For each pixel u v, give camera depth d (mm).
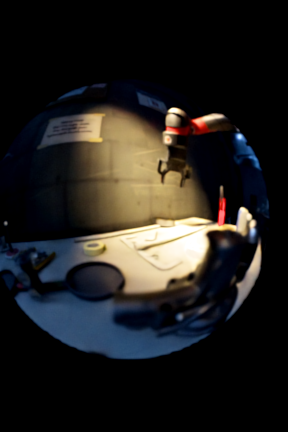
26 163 257
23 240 304
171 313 55
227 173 1324
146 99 432
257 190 1770
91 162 410
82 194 418
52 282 125
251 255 66
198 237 226
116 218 497
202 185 788
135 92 378
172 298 74
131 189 508
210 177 872
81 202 421
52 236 380
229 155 1291
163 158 565
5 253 137
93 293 128
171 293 79
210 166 874
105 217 475
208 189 854
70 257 242
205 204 841
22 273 67
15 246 225
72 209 409
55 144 312
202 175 782
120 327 74
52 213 371
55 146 315
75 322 68
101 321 81
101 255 265
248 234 80
